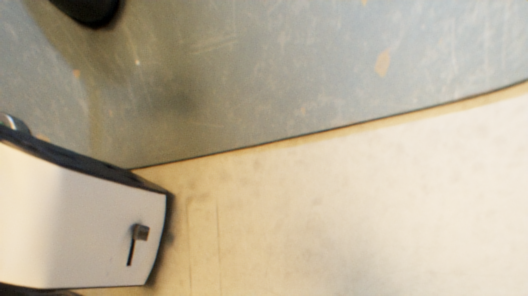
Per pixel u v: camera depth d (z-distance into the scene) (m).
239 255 0.172
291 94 0.148
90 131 0.211
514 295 0.118
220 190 0.174
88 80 0.204
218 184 0.174
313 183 0.149
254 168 0.163
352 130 0.139
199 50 0.169
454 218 0.124
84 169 0.150
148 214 0.179
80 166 0.154
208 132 0.172
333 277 0.149
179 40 0.173
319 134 0.146
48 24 0.207
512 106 0.114
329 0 0.137
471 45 0.116
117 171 0.181
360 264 0.142
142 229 0.175
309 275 0.155
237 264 0.174
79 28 0.199
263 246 0.165
